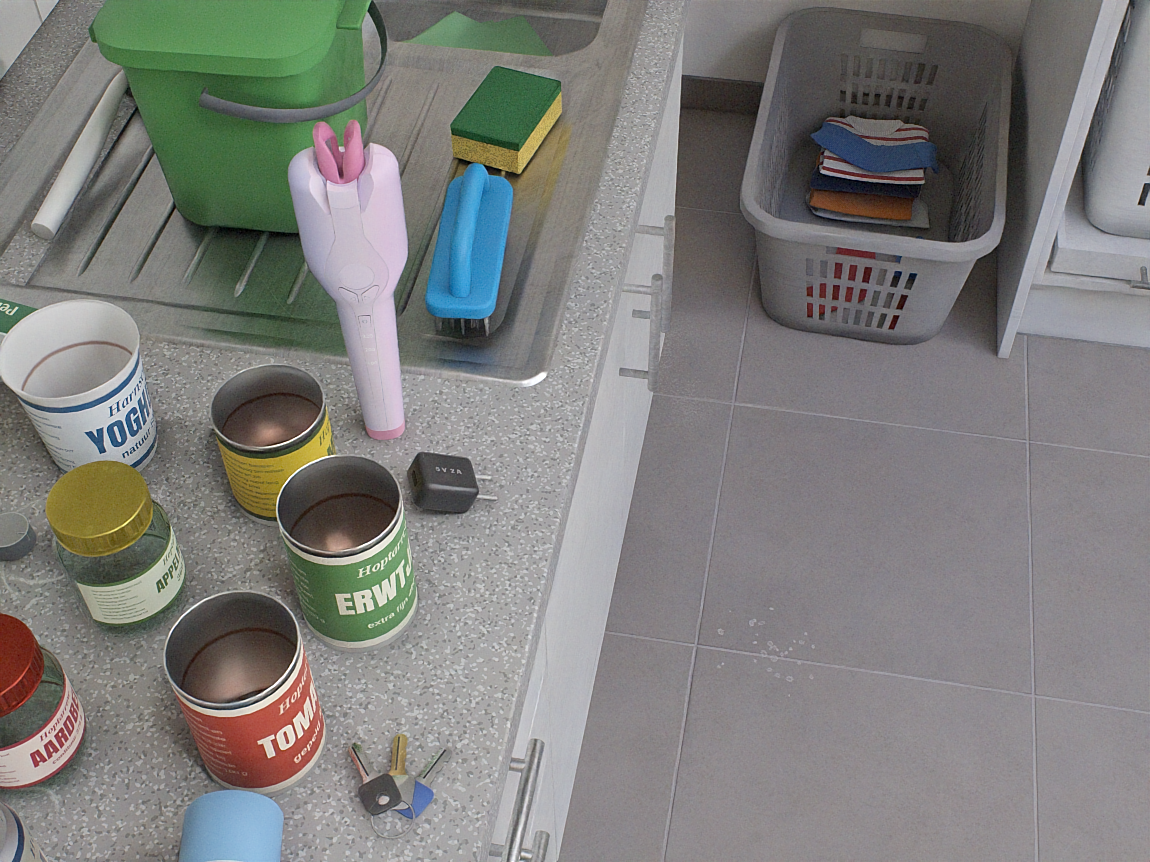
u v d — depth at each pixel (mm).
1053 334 2394
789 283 2321
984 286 2483
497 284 1132
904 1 2571
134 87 1121
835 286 2473
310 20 1085
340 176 907
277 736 843
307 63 1079
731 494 2194
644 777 1891
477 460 1059
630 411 1815
